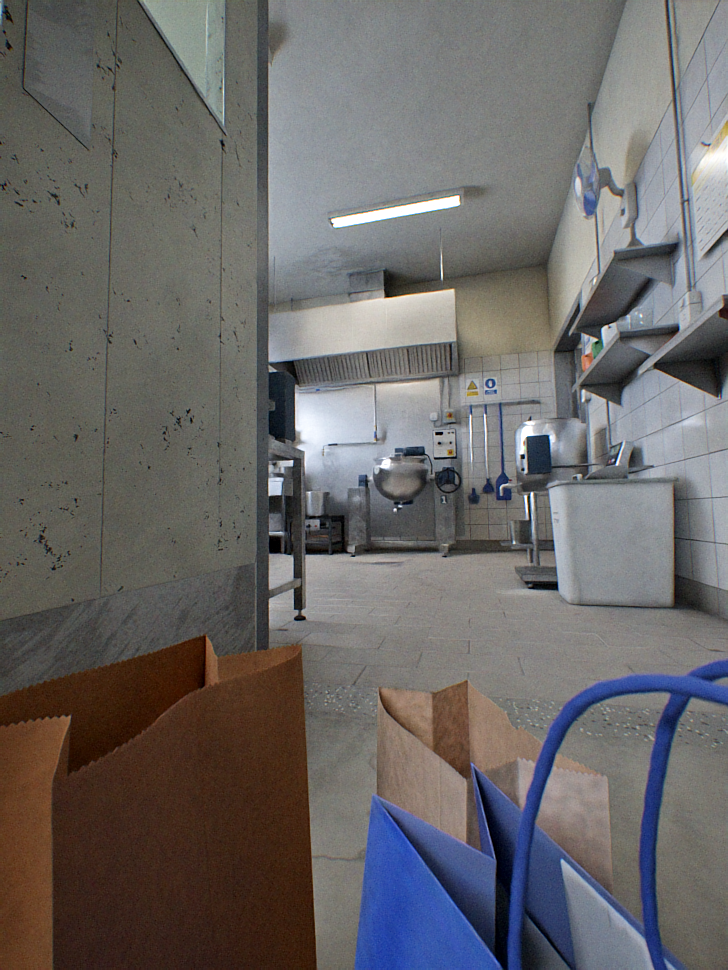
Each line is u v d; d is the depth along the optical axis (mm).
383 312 4230
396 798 295
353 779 698
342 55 2629
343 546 5075
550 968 166
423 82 2804
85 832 149
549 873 159
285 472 5173
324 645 1423
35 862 183
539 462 2865
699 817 597
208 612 810
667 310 2019
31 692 224
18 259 487
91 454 573
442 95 2893
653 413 2214
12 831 181
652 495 1903
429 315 4120
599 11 2418
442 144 3280
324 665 1232
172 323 742
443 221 4149
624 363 2333
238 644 909
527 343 4907
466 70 2732
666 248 1927
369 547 5174
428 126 3125
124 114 651
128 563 629
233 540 906
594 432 3268
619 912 130
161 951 174
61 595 524
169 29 1178
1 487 461
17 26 495
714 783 670
